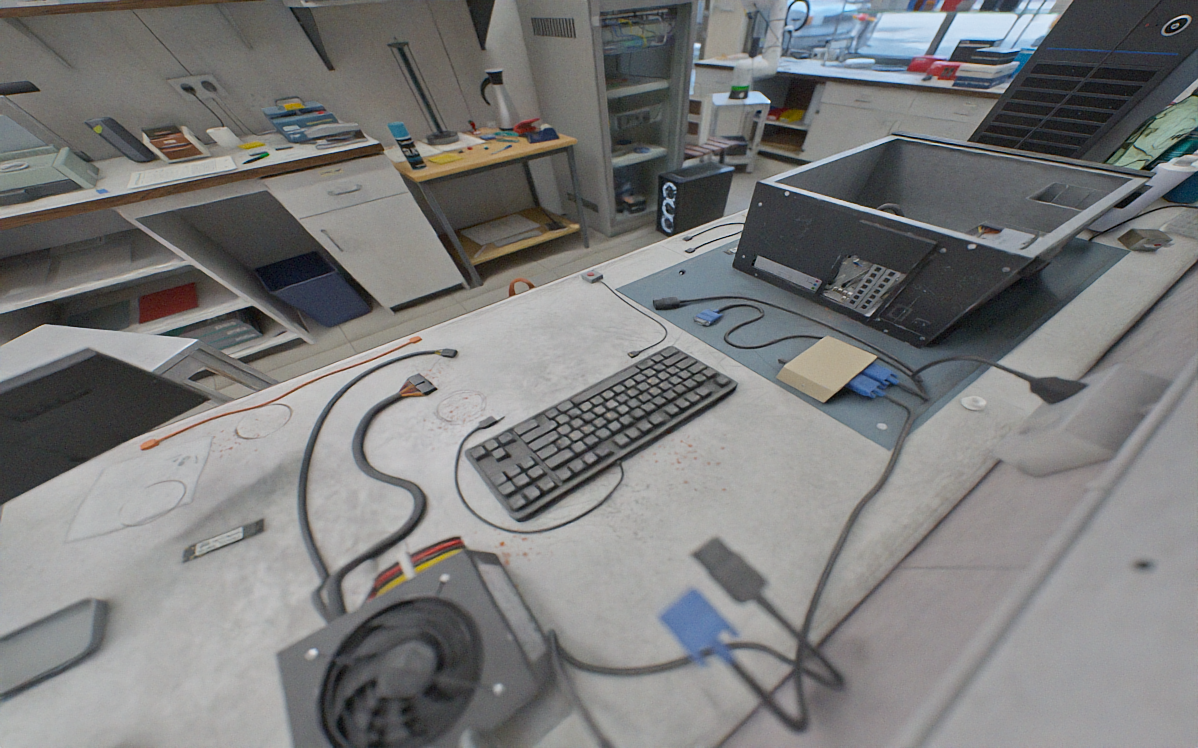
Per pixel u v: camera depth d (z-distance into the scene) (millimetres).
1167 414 278
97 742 304
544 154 1789
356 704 267
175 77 1359
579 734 294
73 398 330
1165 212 810
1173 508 180
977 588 255
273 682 325
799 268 622
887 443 455
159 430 523
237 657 339
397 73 1677
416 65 1573
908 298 525
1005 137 749
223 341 1722
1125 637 140
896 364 534
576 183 1999
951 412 484
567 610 352
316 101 1603
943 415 481
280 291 1676
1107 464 286
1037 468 335
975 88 2163
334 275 1763
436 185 2118
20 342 720
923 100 2345
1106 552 183
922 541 381
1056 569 212
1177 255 699
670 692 309
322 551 400
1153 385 325
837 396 508
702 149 2396
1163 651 127
